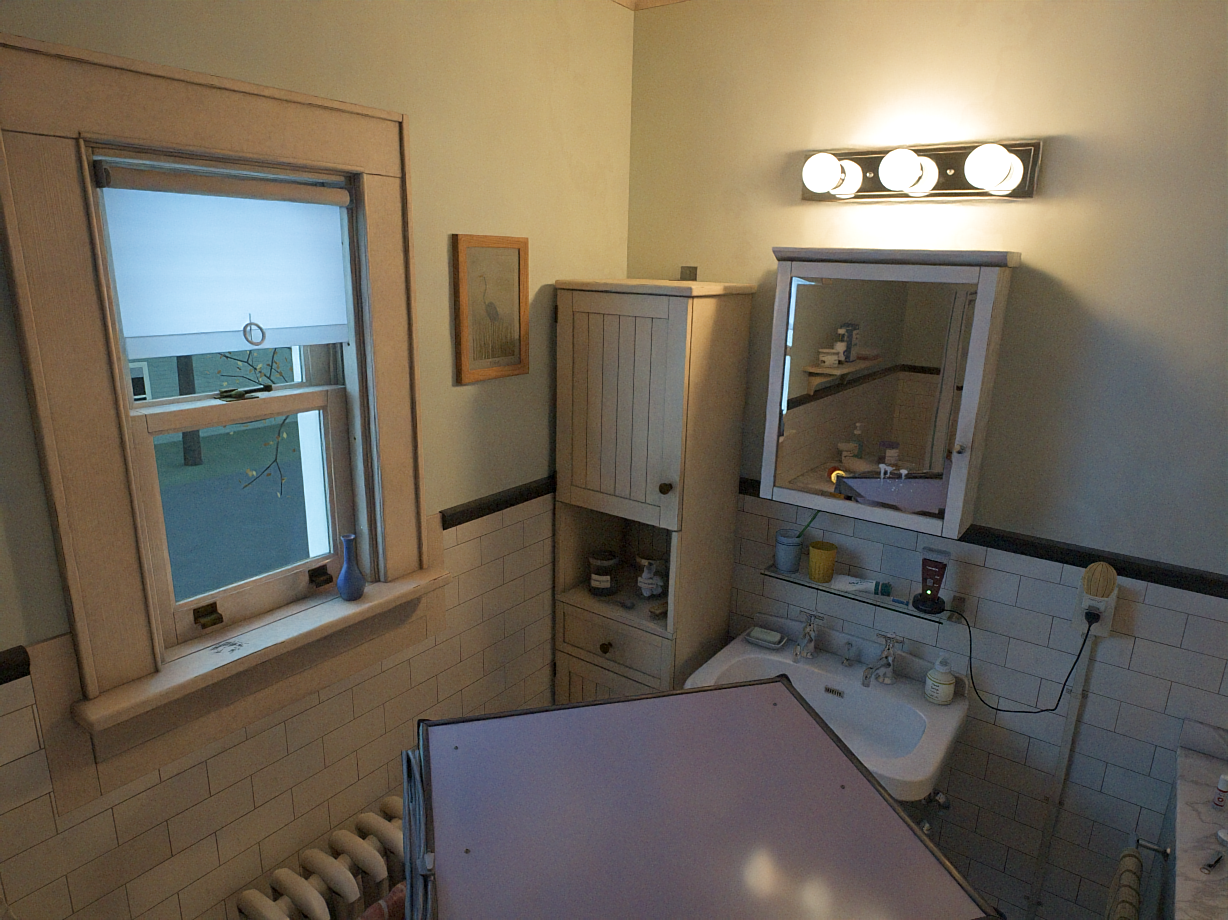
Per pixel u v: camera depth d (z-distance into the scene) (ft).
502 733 4.047
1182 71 4.532
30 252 3.360
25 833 3.772
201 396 4.469
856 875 3.172
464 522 5.868
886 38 5.422
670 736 4.062
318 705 5.068
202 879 4.600
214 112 3.872
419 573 5.487
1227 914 3.813
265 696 4.728
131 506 3.882
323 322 4.694
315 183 4.790
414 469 5.349
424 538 5.494
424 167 5.053
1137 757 5.372
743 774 3.777
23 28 3.258
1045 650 5.584
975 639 5.862
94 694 3.864
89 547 3.757
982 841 6.150
